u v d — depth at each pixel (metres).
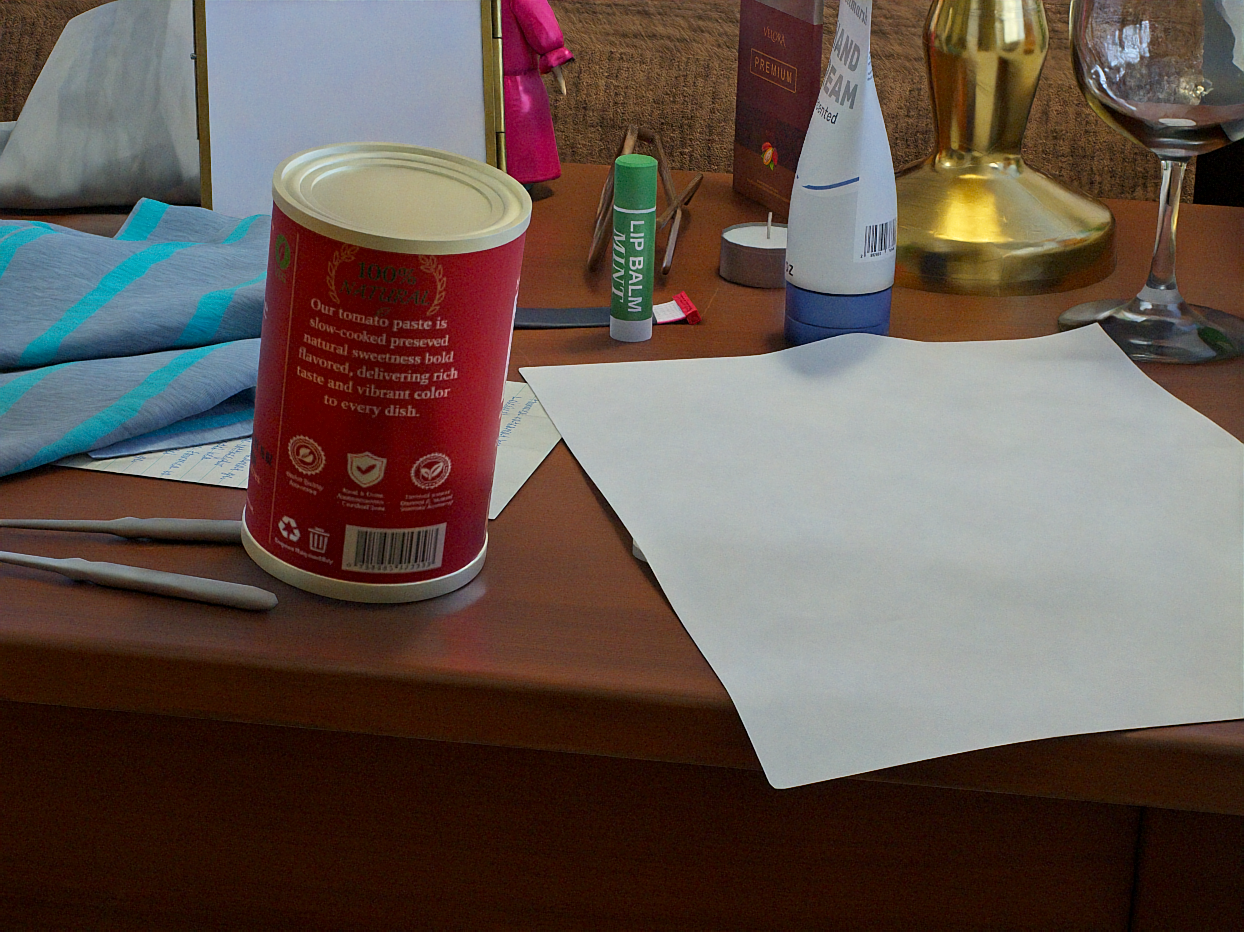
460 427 0.807
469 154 1.134
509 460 0.933
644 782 0.824
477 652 0.794
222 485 0.905
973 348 1.055
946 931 0.826
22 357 0.981
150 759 0.845
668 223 1.206
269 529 0.824
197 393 0.943
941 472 0.925
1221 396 1.017
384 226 0.786
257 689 0.791
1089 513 0.895
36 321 0.997
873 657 0.797
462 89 1.133
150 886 0.860
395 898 0.849
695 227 1.201
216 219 1.107
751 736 0.757
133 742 0.844
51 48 1.389
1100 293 1.129
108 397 0.941
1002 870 0.817
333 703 0.789
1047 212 1.136
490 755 0.828
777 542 0.864
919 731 0.758
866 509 0.893
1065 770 0.763
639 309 1.052
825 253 1.036
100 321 0.988
